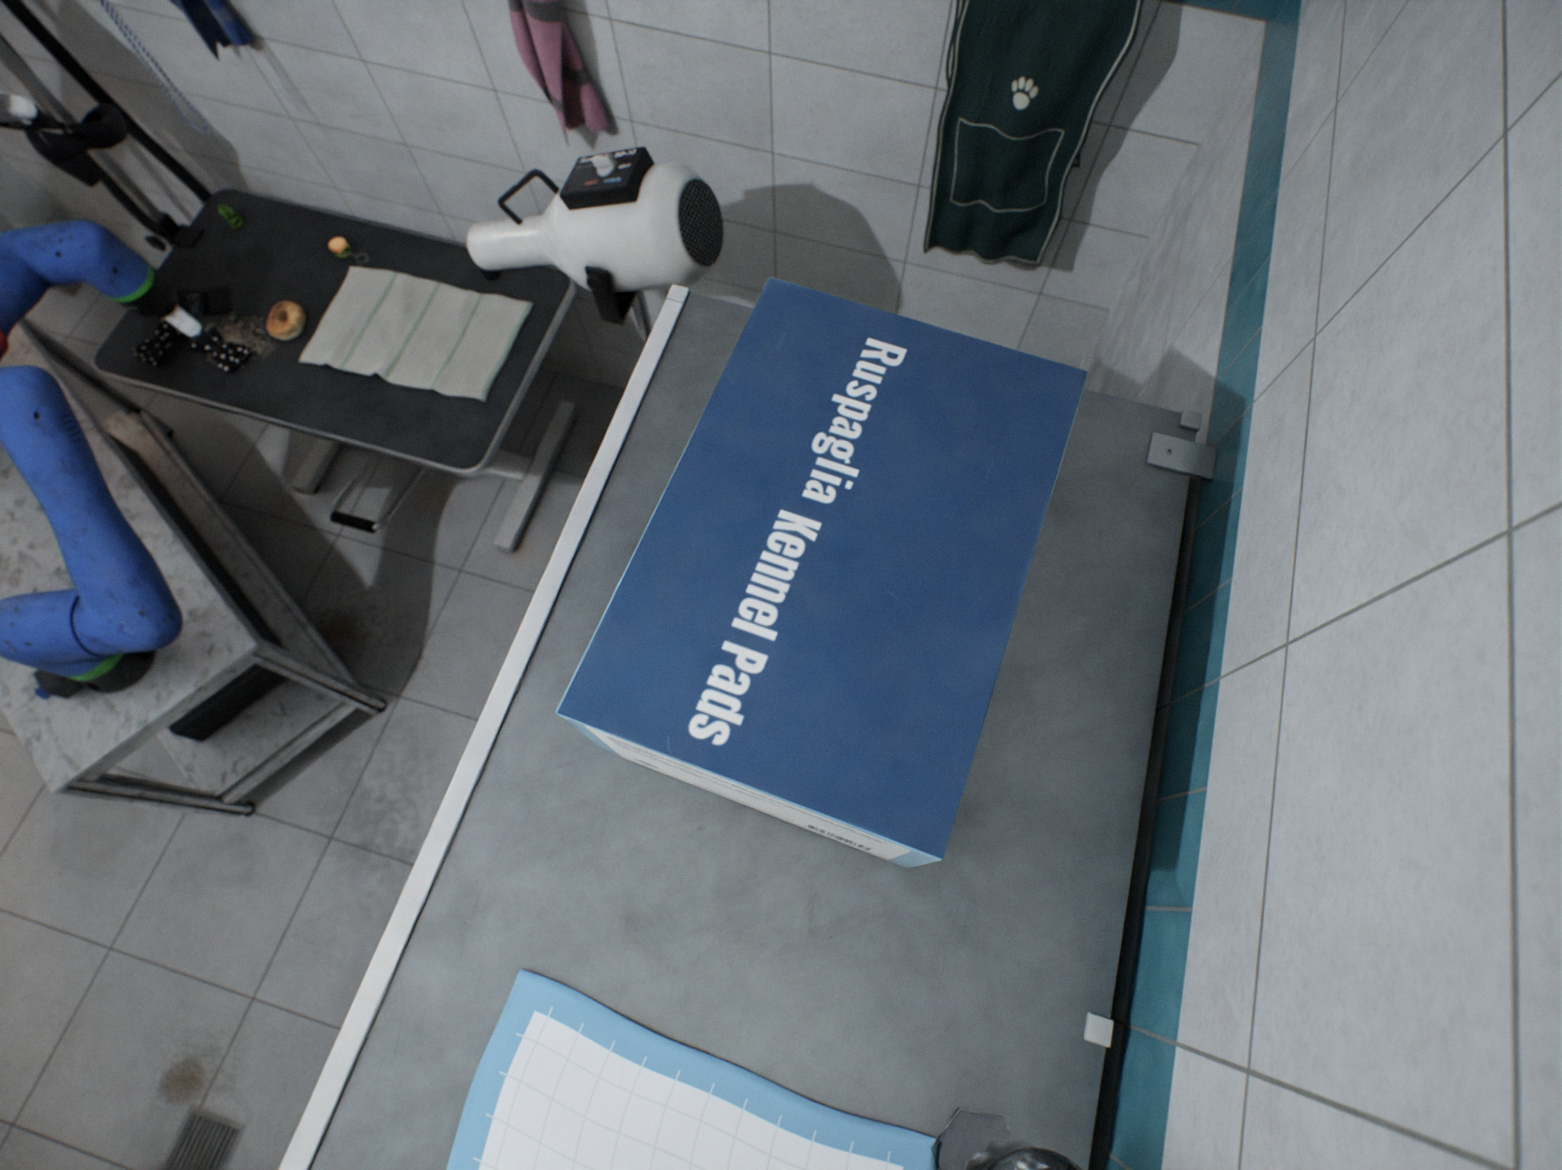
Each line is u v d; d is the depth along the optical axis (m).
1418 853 0.417
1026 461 0.665
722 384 0.690
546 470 2.414
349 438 1.792
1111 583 0.811
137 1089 1.888
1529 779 0.364
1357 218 0.688
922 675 0.601
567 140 1.707
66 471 1.317
